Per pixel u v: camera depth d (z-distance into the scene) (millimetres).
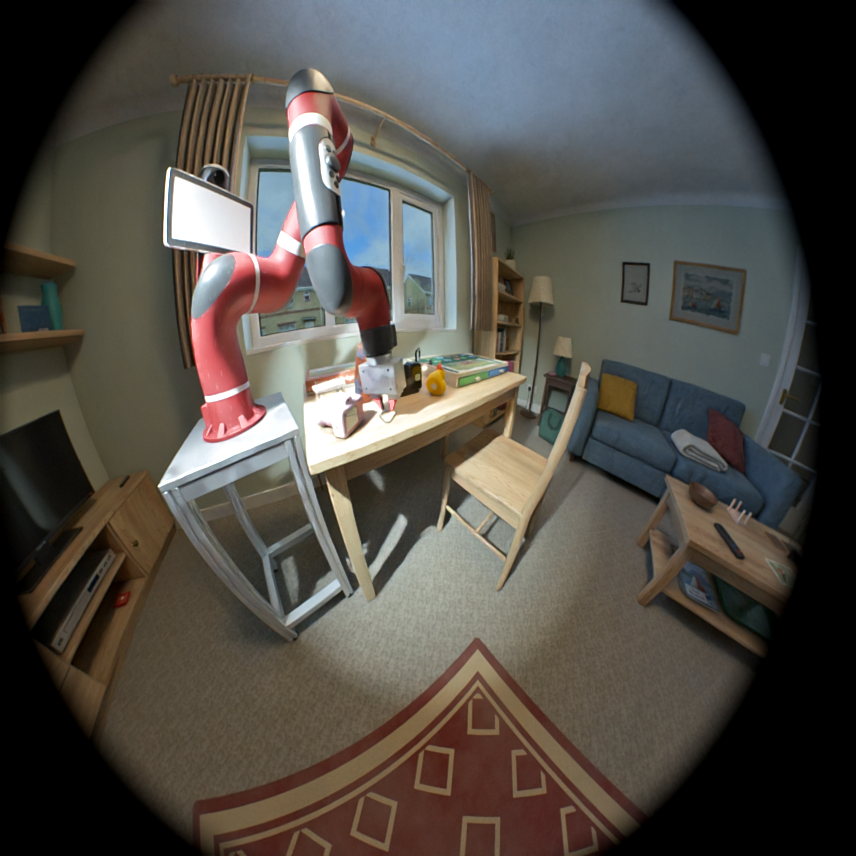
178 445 602
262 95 329
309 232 222
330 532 918
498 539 830
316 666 354
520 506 514
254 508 960
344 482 407
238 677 221
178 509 177
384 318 390
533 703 199
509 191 1328
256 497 963
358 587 663
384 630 507
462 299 1649
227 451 273
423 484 1284
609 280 1064
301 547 802
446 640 461
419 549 846
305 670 332
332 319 1213
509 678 293
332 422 387
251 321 893
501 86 400
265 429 364
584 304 1384
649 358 840
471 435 1835
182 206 140
